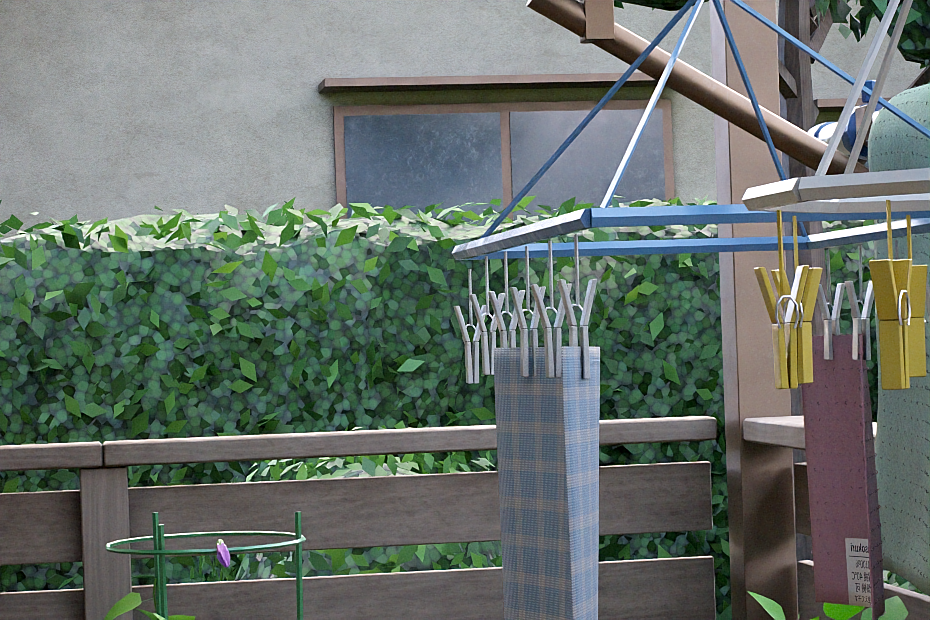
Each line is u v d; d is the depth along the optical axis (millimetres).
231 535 3033
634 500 3349
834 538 1906
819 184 1120
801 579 3251
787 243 1932
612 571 3343
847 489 1890
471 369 1837
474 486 3313
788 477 3286
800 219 1425
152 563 8392
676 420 3316
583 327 1445
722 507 8756
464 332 1837
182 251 8461
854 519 1885
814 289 1245
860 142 1263
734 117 2047
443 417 8574
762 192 1181
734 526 3316
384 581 3291
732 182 3278
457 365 8578
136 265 8425
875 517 1821
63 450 3178
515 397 1626
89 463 3184
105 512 3199
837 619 2418
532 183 1824
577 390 1437
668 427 3312
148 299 8417
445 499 3306
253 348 8476
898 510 1975
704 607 3364
